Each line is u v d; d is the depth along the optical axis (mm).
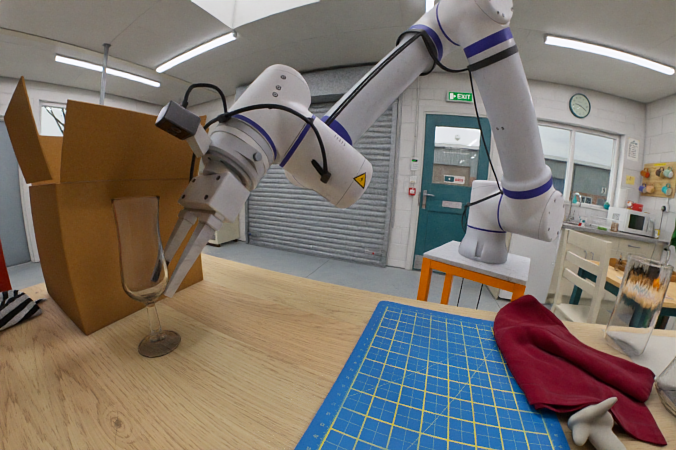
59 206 190
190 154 362
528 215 599
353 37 2065
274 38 2095
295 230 3670
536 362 219
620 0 727
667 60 895
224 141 270
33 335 190
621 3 743
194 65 2511
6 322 177
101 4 1109
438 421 178
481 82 502
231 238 3970
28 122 150
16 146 199
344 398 207
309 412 192
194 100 3816
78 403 139
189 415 168
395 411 192
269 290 433
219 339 279
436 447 154
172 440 141
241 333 298
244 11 1785
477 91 2476
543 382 194
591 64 1500
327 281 2700
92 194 229
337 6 1607
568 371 200
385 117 2894
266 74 319
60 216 193
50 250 229
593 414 124
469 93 2470
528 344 253
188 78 2867
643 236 1665
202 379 211
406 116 2848
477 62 471
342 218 3368
